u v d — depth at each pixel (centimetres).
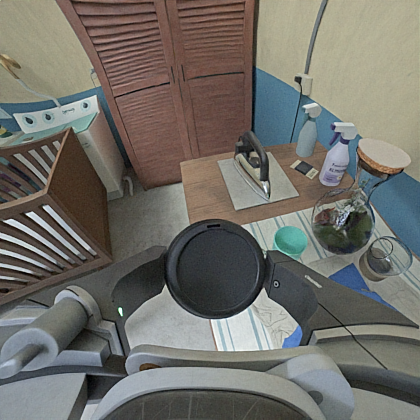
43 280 106.5
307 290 8.7
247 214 59.8
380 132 48.7
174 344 104.5
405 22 40.4
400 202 47.3
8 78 124.2
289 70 85.7
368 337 5.2
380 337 5.2
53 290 6.5
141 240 154.8
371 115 50.0
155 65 105.4
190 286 11.0
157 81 113.5
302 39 68.3
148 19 85.2
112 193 177.8
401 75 41.1
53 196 74.4
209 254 11.5
